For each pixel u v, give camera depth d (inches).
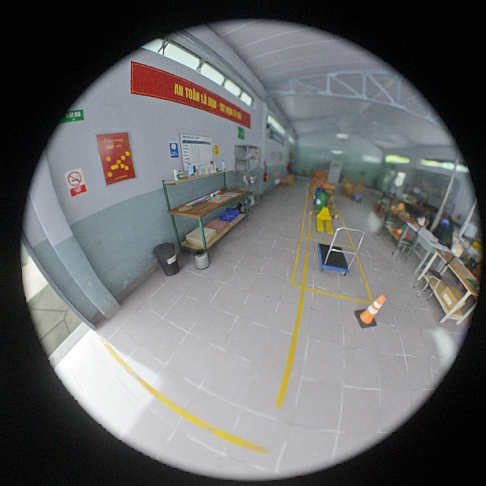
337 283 83.91
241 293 78.40
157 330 57.38
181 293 76.62
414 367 36.66
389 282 82.00
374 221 178.63
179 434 26.35
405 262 99.47
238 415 33.83
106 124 39.28
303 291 79.47
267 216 172.39
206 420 31.63
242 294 77.85
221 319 65.03
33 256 24.28
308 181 462.52
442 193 177.69
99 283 52.29
